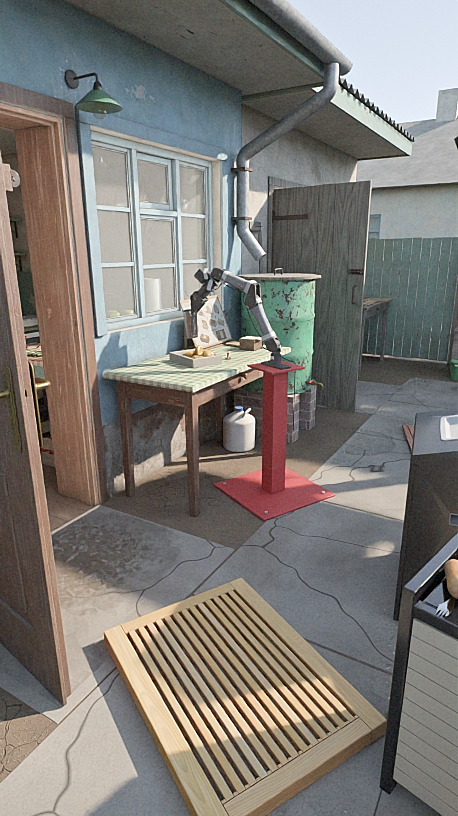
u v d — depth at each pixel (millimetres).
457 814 1197
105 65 2448
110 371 2748
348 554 2385
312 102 3140
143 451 3153
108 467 2897
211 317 3430
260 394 3772
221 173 3406
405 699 1229
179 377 2610
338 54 2996
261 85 3363
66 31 2233
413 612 1155
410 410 4486
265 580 2203
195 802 1269
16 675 1720
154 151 2917
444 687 1147
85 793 1345
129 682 1625
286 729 1460
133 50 2589
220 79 3239
